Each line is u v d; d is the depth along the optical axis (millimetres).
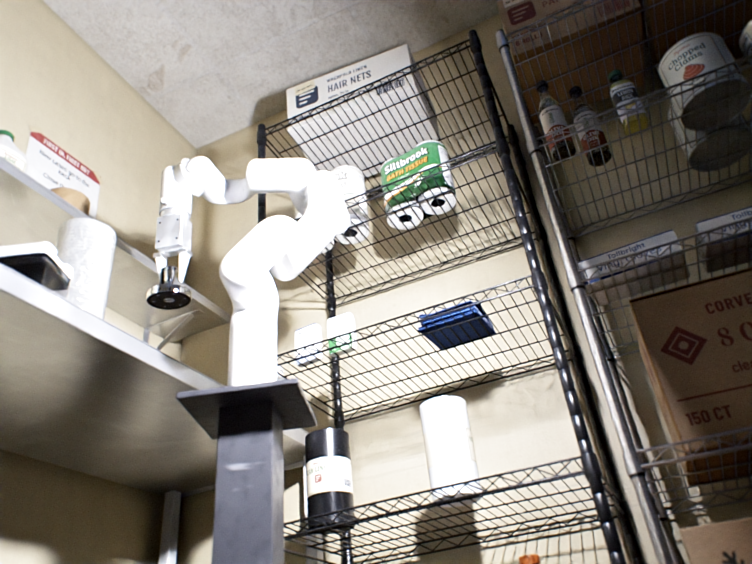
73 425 1619
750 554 1122
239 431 1213
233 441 1203
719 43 1653
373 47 2686
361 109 2111
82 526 1847
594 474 1227
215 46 2612
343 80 2185
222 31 2561
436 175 1876
